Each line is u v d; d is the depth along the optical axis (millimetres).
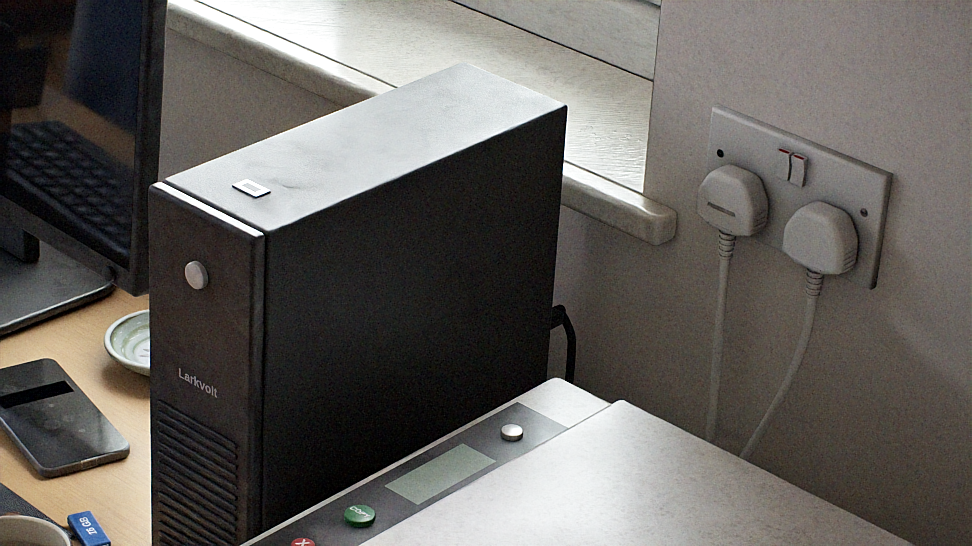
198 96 2141
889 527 1771
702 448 1652
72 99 1874
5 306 2030
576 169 1855
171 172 2201
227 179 1612
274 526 1664
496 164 1704
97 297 2064
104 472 1849
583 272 1895
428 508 1573
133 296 2082
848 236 1683
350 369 1664
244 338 1582
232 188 1601
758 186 1727
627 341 1887
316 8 2097
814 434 1790
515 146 1713
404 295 1679
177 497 1689
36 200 1941
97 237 1895
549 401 1725
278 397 1617
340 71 1986
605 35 2021
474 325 1753
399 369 1705
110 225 1879
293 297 1592
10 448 1870
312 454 1666
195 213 1574
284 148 1657
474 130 1697
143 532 1784
